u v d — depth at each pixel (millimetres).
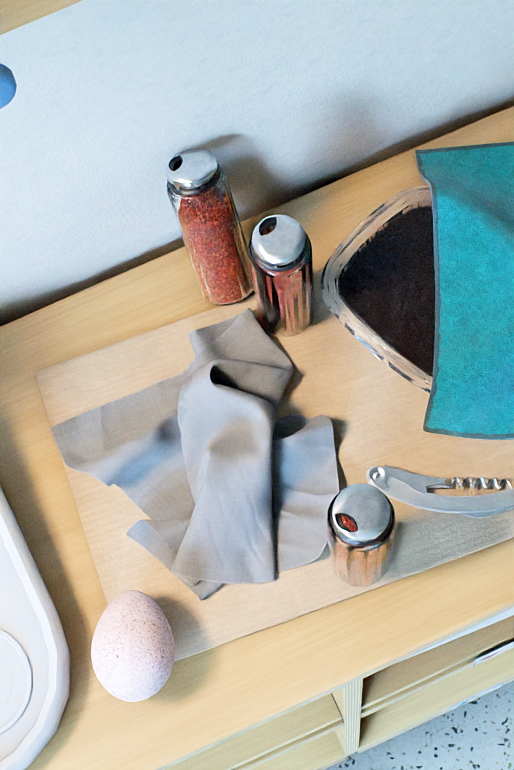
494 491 1028
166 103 955
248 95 991
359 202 1126
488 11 1026
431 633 998
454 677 1669
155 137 988
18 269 1070
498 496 1018
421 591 1010
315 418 1044
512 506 1016
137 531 1026
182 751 981
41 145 936
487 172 1123
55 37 840
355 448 1047
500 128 1142
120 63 892
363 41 991
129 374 1081
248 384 1050
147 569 1025
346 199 1128
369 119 1096
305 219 1124
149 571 1024
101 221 1060
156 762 979
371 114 1090
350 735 1468
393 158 1139
